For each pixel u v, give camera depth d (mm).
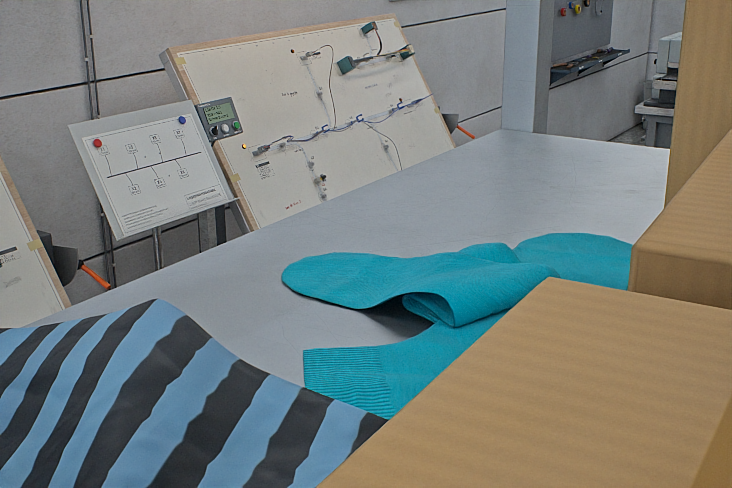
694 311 215
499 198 696
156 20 3473
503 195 704
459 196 702
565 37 6858
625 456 157
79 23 3181
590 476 151
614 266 550
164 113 2816
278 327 476
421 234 617
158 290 525
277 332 470
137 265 3612
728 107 488
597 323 209
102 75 3304
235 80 3394
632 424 167
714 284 255
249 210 3226
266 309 498
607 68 7808
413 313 492
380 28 4239
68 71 3177
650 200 690
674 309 216
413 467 154
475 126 5893
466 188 723
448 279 479
